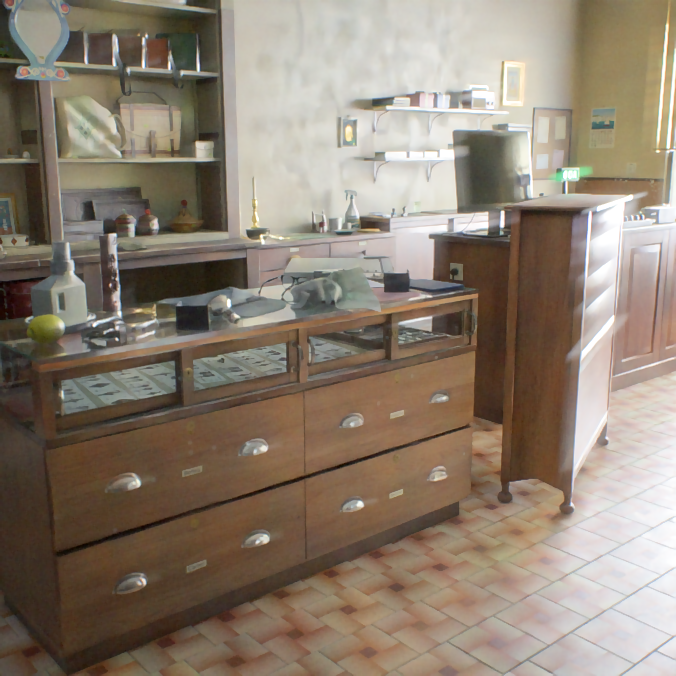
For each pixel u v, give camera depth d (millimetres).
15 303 3869
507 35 6520
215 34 4594
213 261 5011
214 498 2319
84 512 2068
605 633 2340
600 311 3342
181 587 2297
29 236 4335
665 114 6701
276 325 2355
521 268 3016
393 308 2650
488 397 4174
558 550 2831
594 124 7194
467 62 6281
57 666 2201
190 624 2388
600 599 2519
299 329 2415
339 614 2444
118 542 2145
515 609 2466
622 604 2490
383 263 3643
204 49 4700
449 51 6139
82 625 2117
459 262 4192
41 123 4011
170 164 4817
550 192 7213
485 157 4052
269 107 5204
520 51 6651
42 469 2013
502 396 4103
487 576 2659
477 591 2568
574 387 3009
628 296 4668
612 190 7159
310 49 5332
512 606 2482
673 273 4952
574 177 4284
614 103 7027
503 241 3940
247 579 2445
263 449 2371
